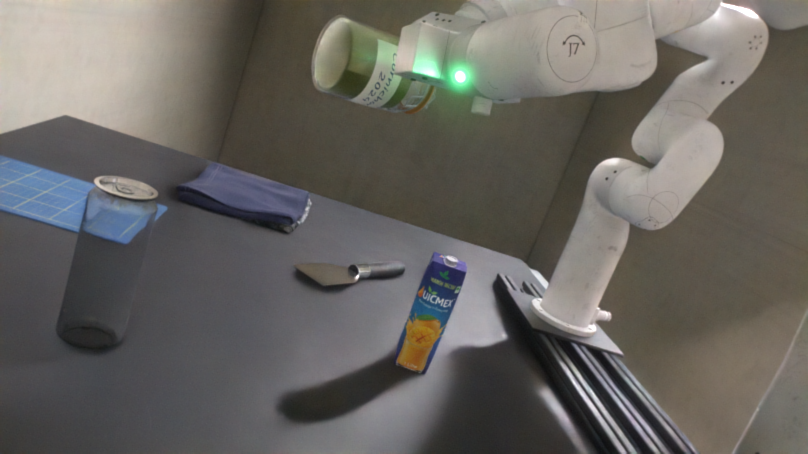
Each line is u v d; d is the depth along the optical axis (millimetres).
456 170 4773
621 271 3575
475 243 4938
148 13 2124
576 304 1121
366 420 701
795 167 2534
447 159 4746
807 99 2589
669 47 3858
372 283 1117
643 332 3184
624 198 1033
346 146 4671
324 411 690
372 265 1129
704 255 2912
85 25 1667
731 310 2629
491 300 1260
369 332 921
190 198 1174
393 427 707
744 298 2579
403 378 824
